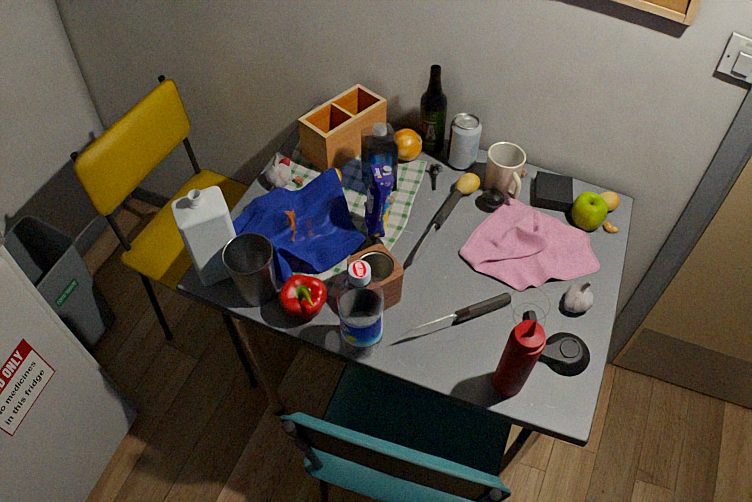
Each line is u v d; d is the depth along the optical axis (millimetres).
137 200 2154
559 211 1178
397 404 1179
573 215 1139
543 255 1102
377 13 1124
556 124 1163
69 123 1703
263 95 1443
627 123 1084
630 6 896
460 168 1233
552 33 1005
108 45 1516
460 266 1084
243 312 1011
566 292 1051
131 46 1483
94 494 1437
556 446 1581
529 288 1055
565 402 912
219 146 1685
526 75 1102
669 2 846
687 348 1531
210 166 1786
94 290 1650
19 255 1570
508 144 1166
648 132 1077
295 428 819
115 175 1268
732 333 1404
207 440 1572
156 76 1544
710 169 1059
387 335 989
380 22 1139
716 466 1516
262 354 1337
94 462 1387
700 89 952
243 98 1480
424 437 1133
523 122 1195
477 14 1039
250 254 1010
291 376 1714
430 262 1089
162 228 1462
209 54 1398
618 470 1528
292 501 1472
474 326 1003
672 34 899
